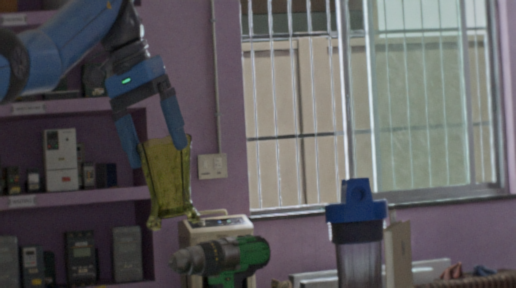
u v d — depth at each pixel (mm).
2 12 7524
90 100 7575
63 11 2086
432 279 7651
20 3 7978
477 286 7648
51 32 2033
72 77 8052
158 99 7683
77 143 7850
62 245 8006
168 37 7709
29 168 7533
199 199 7731
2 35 1919
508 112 8347
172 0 7722
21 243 7938
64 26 2056
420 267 7884
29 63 1961
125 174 8124
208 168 7704
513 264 8270
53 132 7556
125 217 8116
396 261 2271
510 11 8317
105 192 7583
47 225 7984
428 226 8117
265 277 7826
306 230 7903
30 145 7970
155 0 7695
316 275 7717
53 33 2033
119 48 2192
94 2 2125
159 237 7661
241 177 7804
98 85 2149
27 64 1941
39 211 7974
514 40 8318
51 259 7782
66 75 7834
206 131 7755
